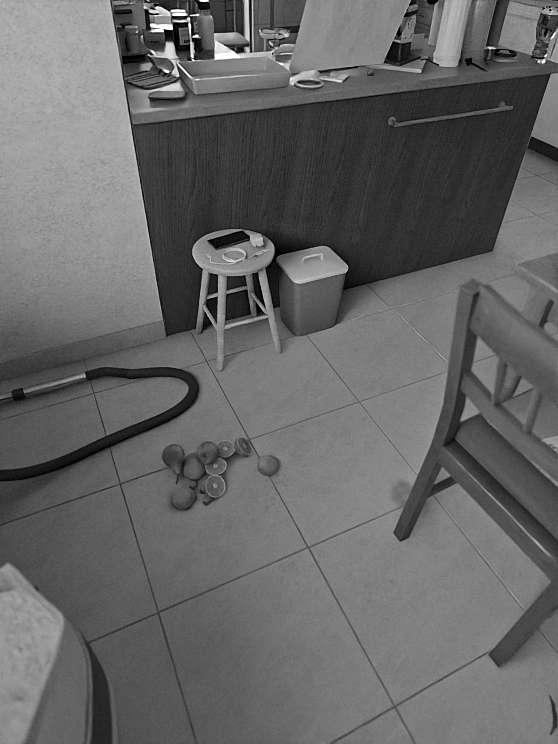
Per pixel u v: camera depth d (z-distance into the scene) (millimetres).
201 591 1446
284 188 2049
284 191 2057
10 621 900
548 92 3647
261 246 1942
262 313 2388
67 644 888
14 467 1736
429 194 2392
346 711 1244
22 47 1428
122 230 1872
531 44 3663
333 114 1943
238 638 1359
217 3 5587
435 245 2620
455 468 1276
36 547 1530
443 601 1441
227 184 1935
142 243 1937
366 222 2335
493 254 2821
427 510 1651
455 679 1299
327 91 1859
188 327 2273
